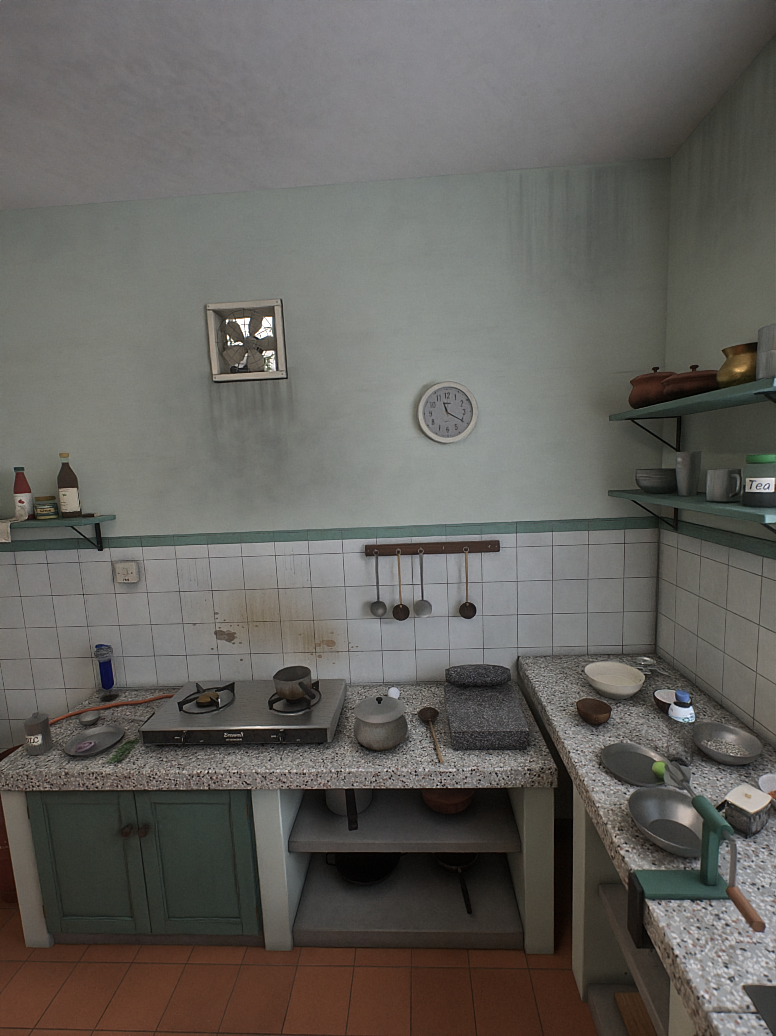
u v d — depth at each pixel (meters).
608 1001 1.428
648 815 1.117
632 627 2.025
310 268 1.908
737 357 1.254
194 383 1.992
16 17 1.133
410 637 2.082
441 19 1.188
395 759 1.580
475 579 2.033
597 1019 1.400
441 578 2.040
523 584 2.025
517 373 1.921
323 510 2.036
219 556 2.077
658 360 1.887
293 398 1.980
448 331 1.913
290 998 1.542
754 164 1.366
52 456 2.066
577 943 1.517
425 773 1.524
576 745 1.417
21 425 2.054
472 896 1.791
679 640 1.843
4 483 2.093
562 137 1.650
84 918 1.702
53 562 2.121
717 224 1.538
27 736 1.686
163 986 1.595
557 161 1.784
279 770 1.553
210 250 1.918
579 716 1.572
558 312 1.882
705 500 1.384
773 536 1.348
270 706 1.761
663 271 1.843
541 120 1.562
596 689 1.693
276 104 1.441
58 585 2.134
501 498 1.990
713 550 1.610
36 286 1.973
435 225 1.863
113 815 1.646
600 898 1.421
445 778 1.523
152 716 1.764
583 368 1.905
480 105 1.483
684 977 0.792
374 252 1.887
